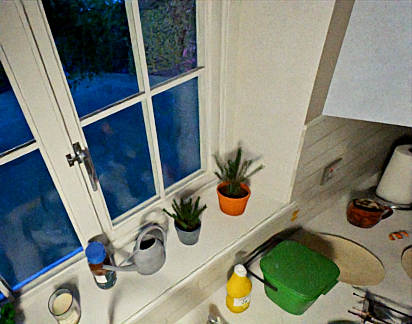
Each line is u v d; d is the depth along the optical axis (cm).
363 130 85.7
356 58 59.7
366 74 59.4
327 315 72.7
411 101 55.1
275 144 78.4
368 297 73.9
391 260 80.5
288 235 95.3
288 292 69.4
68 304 68.7
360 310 67.2
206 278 78.1
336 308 73.6
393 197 94.7
